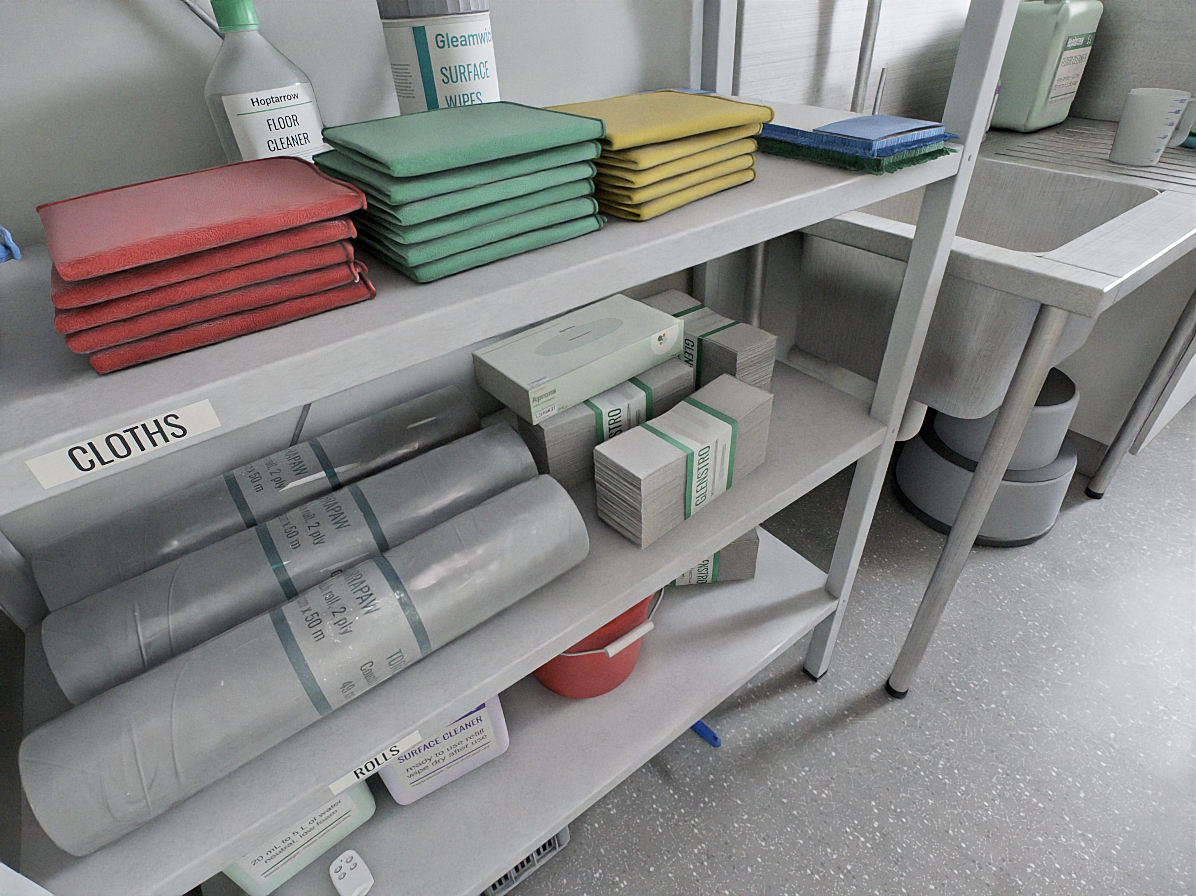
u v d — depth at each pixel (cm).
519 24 75.1
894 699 125.6
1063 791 109.5
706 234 50.2
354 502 66.5
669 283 110.9
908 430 125.8
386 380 86.8
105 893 47.0
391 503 67.2
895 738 119.2
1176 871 98.3
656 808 111.6
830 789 112.5
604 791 90.5
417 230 40.6
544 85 80.6
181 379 33.9
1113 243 79.2
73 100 54.9
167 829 50.7
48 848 49.8
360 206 38.0
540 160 43.6
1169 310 145.0
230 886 81.1
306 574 62.7
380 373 38.8
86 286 31.8
